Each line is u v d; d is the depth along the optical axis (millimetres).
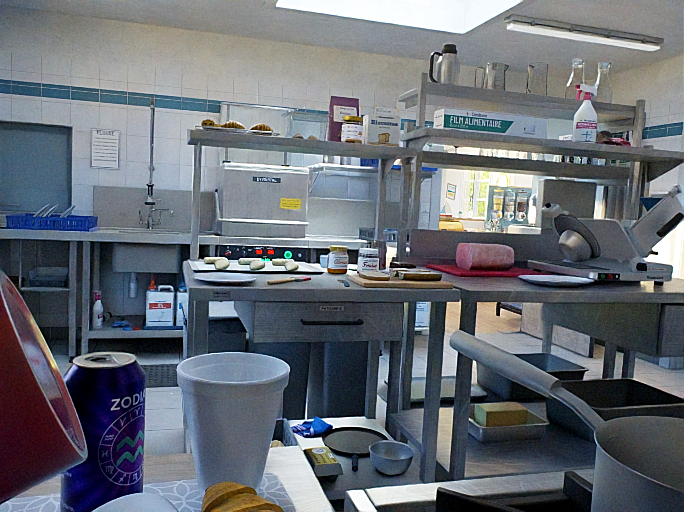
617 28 4034
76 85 4422
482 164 2707
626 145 2531
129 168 4581
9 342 190
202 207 4739
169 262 4158
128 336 4046
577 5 3635
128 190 4572
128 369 440
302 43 4830
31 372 190
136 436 445
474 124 2384
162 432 2875
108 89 4485
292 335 1753
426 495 580
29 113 4354
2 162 4458
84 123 4462
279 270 2109
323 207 5015
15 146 4471
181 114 4648
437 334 1925
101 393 422
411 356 2691
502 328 5918
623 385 2748
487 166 2715
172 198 4668
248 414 464
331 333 1786
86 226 3941
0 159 4452
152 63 4553
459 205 12115
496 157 2723
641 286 2249
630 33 4113
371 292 1794
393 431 2570
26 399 189
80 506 428
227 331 2596
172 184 4681
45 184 4553
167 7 4088
